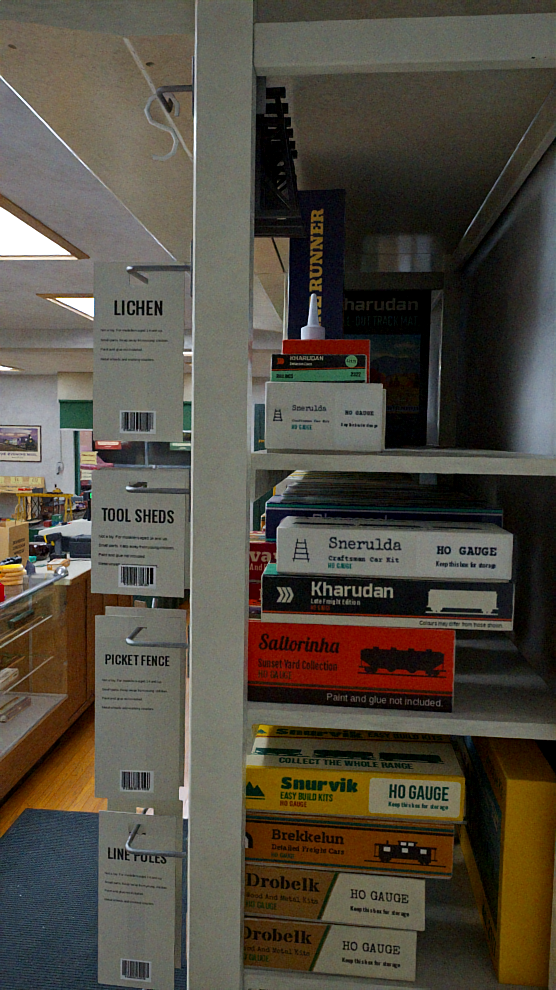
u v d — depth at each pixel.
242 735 0.554
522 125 0.761
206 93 0.522
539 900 0.582
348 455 0.558
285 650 0.589
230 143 0.523
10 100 2.066
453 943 0.636
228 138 0.523
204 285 0.532
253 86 0.528
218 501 0.543
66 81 0.640
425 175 0.911
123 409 0.589
